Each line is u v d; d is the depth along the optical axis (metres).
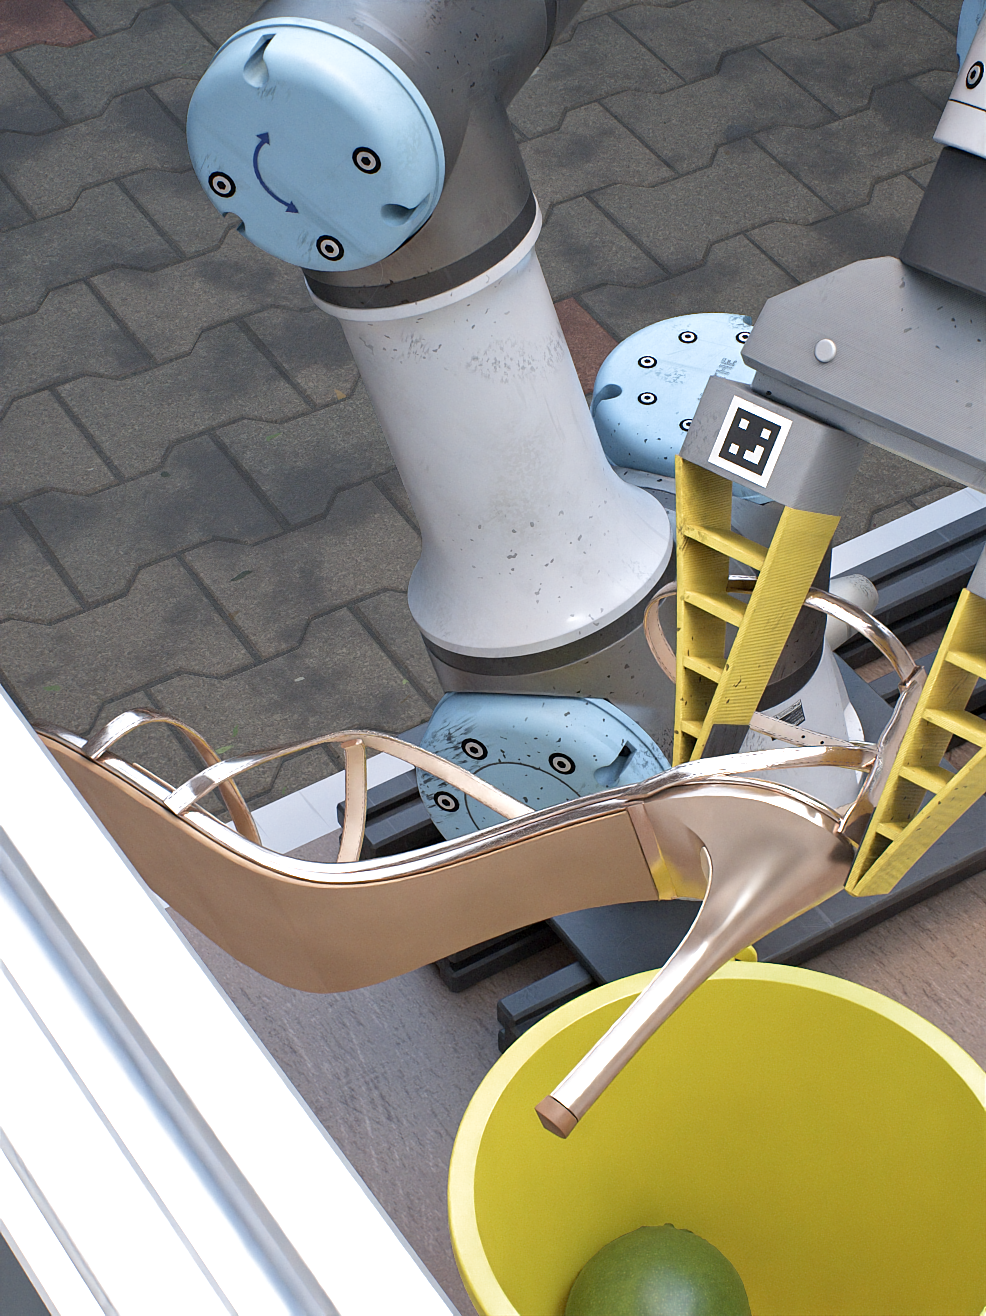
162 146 3.149
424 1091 1.144
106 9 3.347
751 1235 1.036
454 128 0.858
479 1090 0.941
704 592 0.778
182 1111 0.424
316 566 2.672
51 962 0.454
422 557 0.980
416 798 1.220
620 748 0.962
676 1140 1.010
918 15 3.306
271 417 2.823
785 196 3.063
